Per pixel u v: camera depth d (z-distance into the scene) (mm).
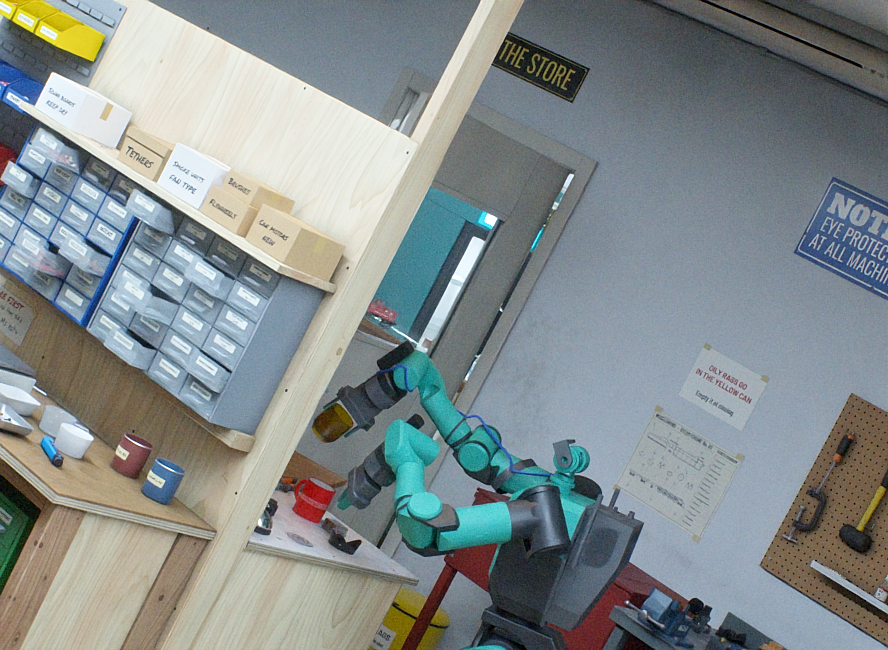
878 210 6763
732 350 6986
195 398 4486
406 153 4462
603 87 7589
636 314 7261
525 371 7497
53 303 4832
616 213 7418
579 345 7379
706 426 6977
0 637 4215
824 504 6591
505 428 7490
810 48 5723
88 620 4393
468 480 7536
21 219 4994
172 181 4639
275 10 8761
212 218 4524
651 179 7359
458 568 6841
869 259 6741
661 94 7421
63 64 5259
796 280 6897
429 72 8134
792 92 7082
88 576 4336
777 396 6836
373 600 5042
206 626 4646
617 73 7565
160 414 4733
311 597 4868
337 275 4499
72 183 5039
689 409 7034
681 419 7044
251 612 4737
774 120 7100
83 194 4919
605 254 7404
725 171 7175
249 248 4401
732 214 7115
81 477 4368
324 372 4545
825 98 6995
